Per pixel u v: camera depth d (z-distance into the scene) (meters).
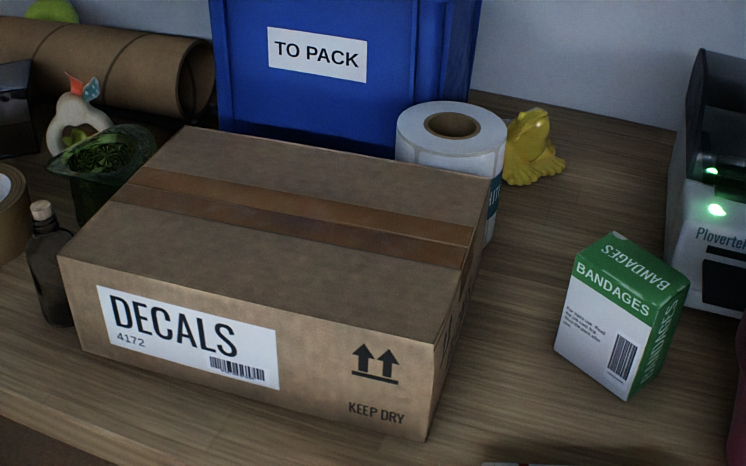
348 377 0.481
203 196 0.560
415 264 0.503
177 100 0.779
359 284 0.487
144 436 0.494
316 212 0.545
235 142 0.625
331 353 0.473
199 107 0.835
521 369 0.553
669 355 0.564
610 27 0.820
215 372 0.518
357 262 0.503
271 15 0.686
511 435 0.504
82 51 0.797
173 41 0.783
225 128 0.777
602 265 0.504
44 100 0.865
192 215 0.539
